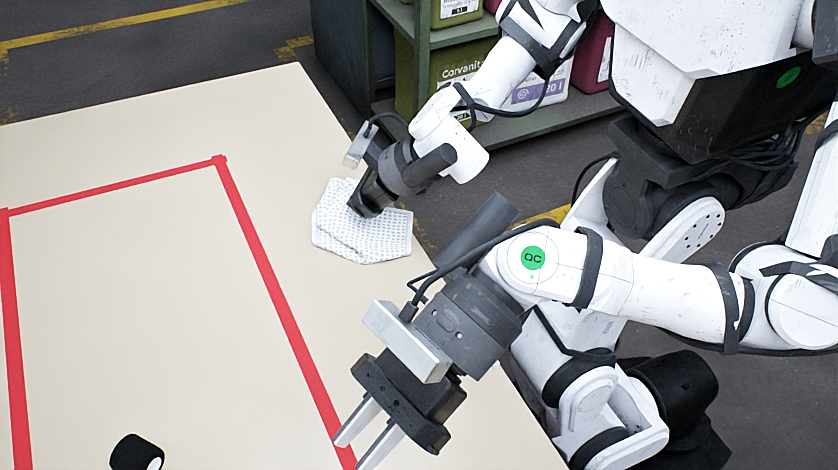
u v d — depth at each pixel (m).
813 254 0.666
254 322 1.119
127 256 1.213
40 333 1.094
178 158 1.405
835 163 0.657
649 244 1.005
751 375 1.976
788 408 1.903
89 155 1.405
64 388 1.026
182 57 3.084
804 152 2.709
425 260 1.224
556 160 2.637
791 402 1.917
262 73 1.631
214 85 1.591
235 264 1.206
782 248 0.719
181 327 1.109
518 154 2.657
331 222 1.247
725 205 1.052
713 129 0.840
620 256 0.671
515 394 1.037
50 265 1.194
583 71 2.690
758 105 0.823
